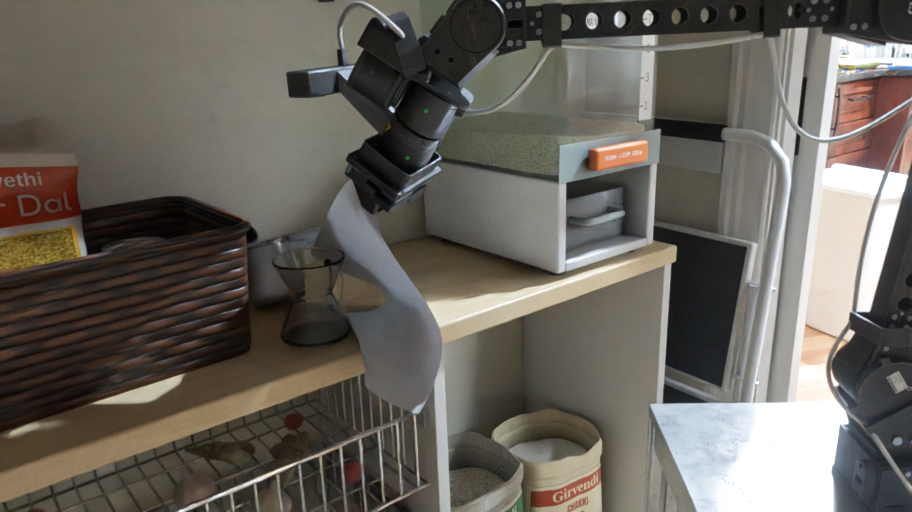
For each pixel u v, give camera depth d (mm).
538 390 1561
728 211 1295
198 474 961
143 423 704
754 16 676
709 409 1036
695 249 1323
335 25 1125
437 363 783
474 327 956
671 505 1065
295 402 1233
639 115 1090
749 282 1254
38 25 878
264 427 1206
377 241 828
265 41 1060
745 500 835
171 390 769
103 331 735
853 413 769
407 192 745
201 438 1137
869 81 3042
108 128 953
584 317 1403
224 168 1064
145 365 775
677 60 1330
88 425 704
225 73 1034
